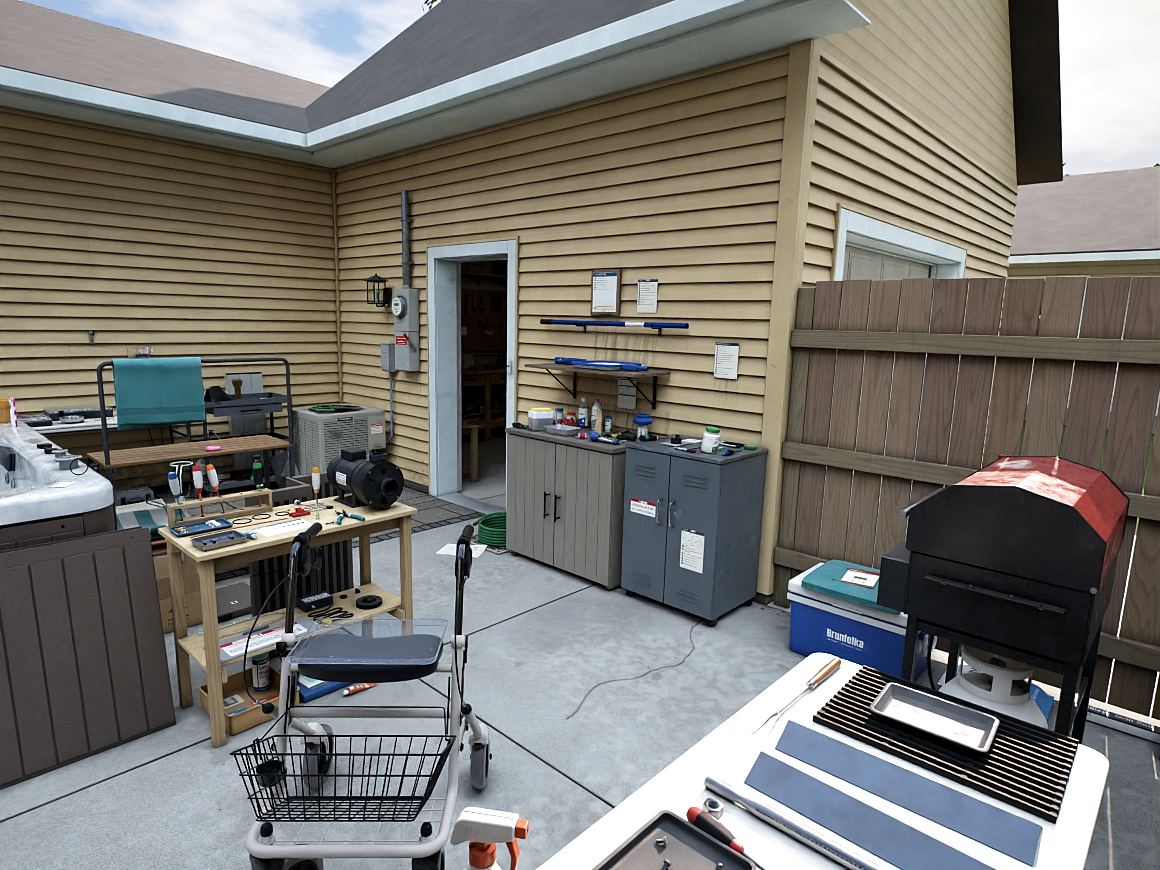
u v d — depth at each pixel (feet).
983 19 17.295
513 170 15.884
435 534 16.125
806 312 11.568
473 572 13.790
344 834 6.771
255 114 19.335
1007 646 6.284
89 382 17.582
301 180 20.819
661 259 13.303
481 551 15.013
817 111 11.425
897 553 6.992
